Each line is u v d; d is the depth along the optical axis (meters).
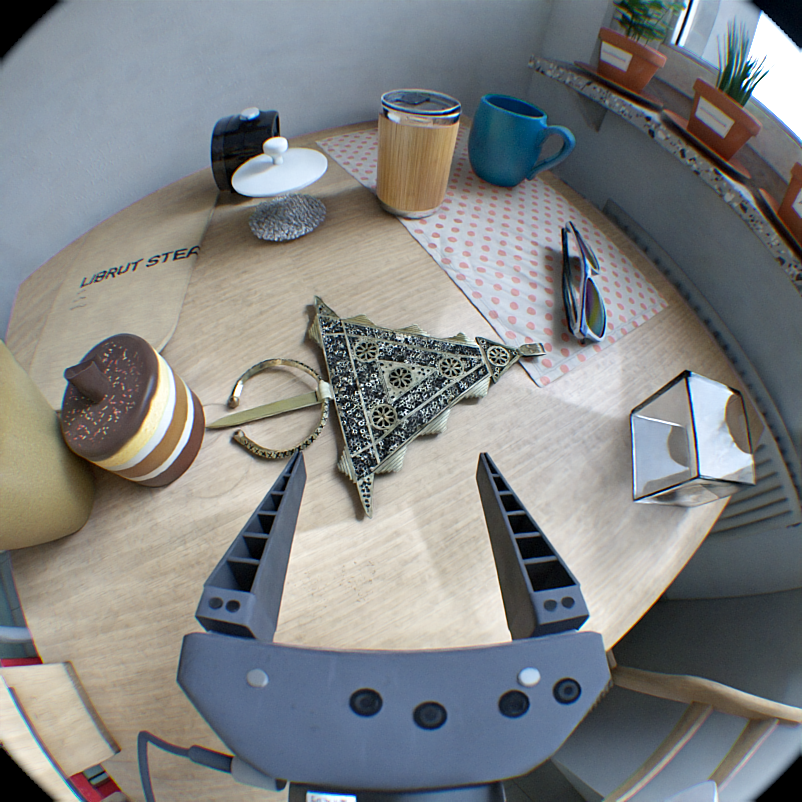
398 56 0.382
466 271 0.320
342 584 0.208
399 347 0.272
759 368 0.400
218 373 0.260
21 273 0.298
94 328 0.265
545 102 0.518
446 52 0.399
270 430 0.245
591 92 0.316
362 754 0.054
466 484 0.241
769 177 0.242
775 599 0.386
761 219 0.217
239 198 0.354
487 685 0.071
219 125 0.275
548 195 0.398
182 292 0.286
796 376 0.327
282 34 0.275
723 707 0.177
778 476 0.322
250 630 0.089
